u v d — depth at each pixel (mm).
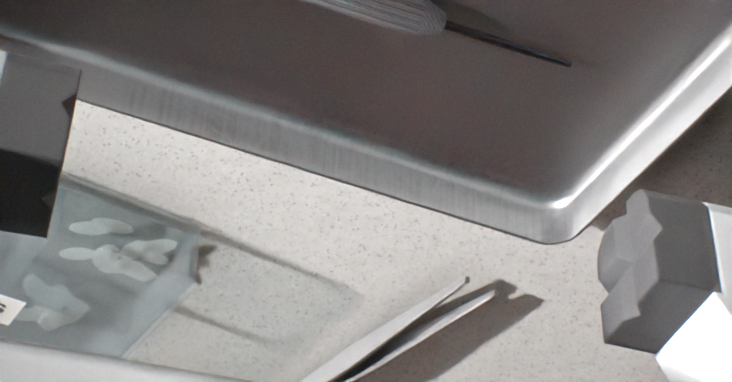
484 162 338
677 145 337
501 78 313
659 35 301
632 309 190
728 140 335
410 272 385
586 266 380
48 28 304
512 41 298
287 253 379
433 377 431
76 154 347
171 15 300
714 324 184
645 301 186
